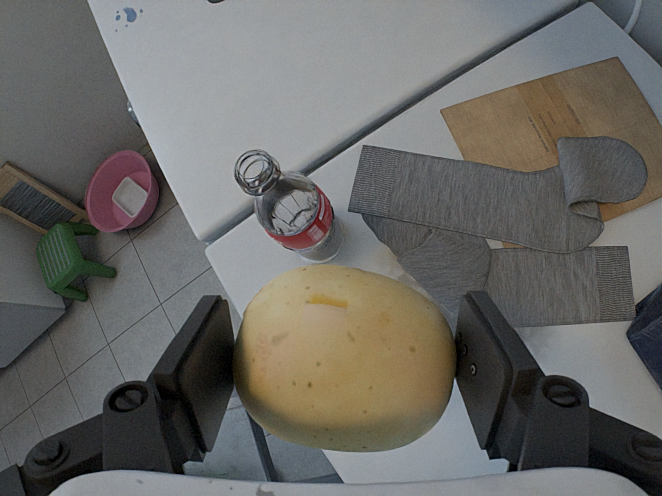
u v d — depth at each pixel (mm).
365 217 352
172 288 1302
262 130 390
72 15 816
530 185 329
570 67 348
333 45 396
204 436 88
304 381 92
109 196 1399
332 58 393
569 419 63
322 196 257
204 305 105
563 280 312
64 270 1171
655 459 54
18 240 1219
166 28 449
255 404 98
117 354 1295
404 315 101
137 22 464
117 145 1347
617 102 329
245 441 488
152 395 74
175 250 1327
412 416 94
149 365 1265
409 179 349
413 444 311
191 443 84
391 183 351
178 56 433
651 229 305
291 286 108
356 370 92
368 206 351
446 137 356
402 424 94
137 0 476
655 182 309
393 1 396
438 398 97
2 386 1374
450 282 317
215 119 403
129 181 1401
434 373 97
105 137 1274
